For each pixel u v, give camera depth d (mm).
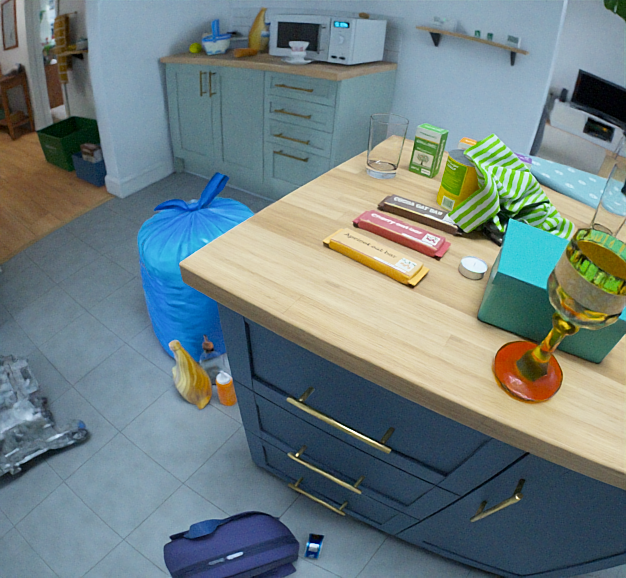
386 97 1995
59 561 761
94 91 1853
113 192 2341
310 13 1823
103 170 2380
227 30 2170
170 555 619
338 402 570
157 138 2331
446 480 542
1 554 699
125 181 2271
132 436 1179
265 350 589
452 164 611
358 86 1701
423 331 453
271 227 591
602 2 3201
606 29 3465
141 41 1793
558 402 378
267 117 1900
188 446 1181
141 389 1329
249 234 575
